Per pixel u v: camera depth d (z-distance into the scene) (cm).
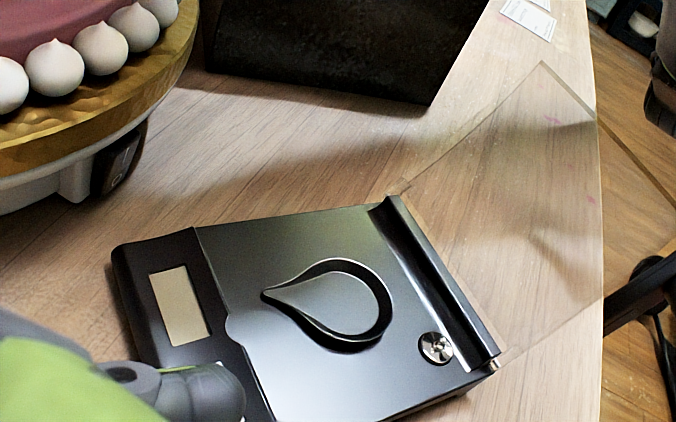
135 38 15.5
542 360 21.1
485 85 36.2
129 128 16.3
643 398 148.4
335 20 25.6
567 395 20.3
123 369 8.9
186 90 24.8
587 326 23.5
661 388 154.0
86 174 17.4
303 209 22.2
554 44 48.4
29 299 15.5
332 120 27.1
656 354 164.1
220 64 26.1
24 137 12.7
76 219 18.0
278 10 24.6
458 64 37.0
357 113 28.3
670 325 177.4
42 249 16.8
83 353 5.7
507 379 19.9
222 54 25.7
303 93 27.9
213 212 20.5
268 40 25.7
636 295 73.4
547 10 55.6
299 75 27.7
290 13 24.8
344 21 25.8
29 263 16.2
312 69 27.6
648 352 163.3
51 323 15.2
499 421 18.5
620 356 157.4
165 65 16.5
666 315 180.5
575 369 21.4
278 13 24.7
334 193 23.5
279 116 25.8
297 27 25.5
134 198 19.6
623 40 408.3
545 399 19.8
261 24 24.9
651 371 157.7
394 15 26.1
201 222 19.9
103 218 18.5
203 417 9.0
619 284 182.3
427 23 26.9
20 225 17.0
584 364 21.8
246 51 25.9
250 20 24.6
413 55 28.2
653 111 46.7
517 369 20.4
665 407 149.0
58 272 16.5
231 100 25.4
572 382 20.9
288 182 23.0
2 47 12.5
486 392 19.1
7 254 16.1
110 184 18.2
